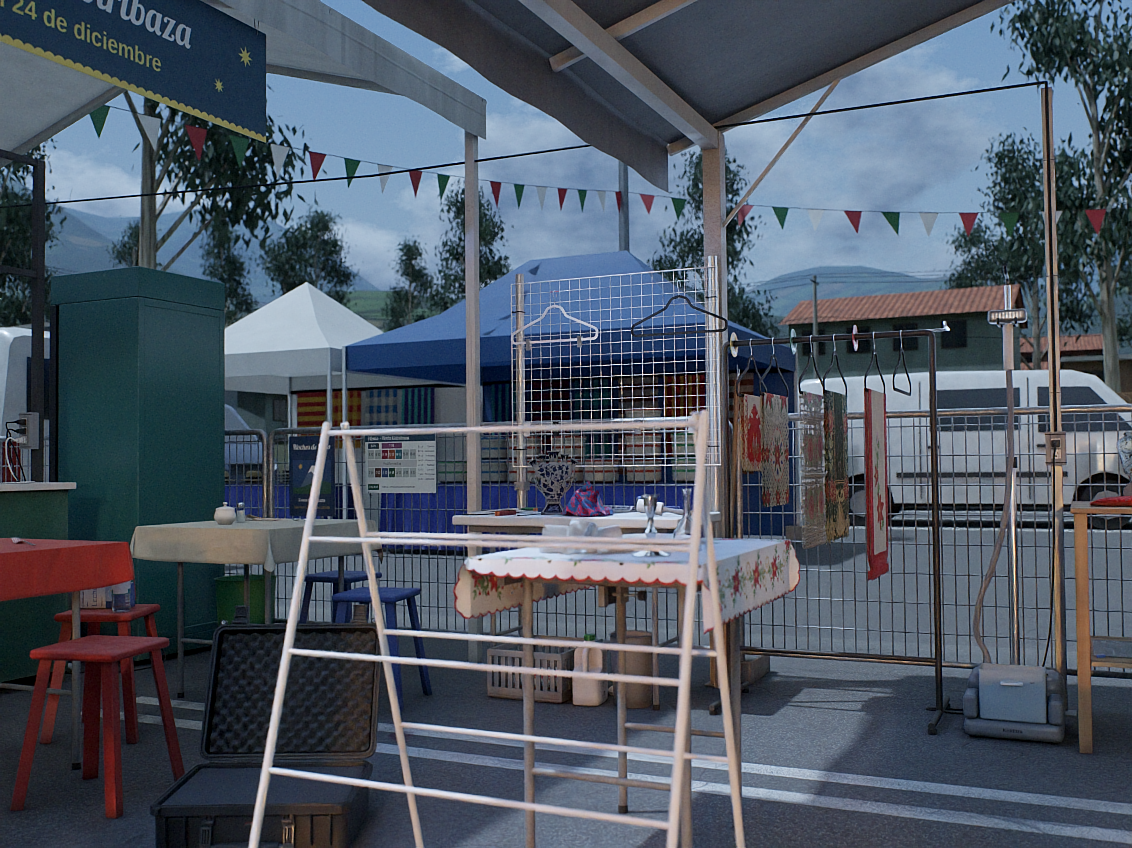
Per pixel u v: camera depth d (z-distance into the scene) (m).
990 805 3.046
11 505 4.705
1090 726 3.561
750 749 3.672
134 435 5.335
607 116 4.334
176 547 4.445
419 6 3.098
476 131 5.299
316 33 4.175
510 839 2.819
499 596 2.664
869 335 4.176
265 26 4.912
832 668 5.079
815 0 3.965
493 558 2.503
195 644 5.635
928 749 3.643
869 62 4.563
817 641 5.838
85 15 3.260
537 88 3.764
